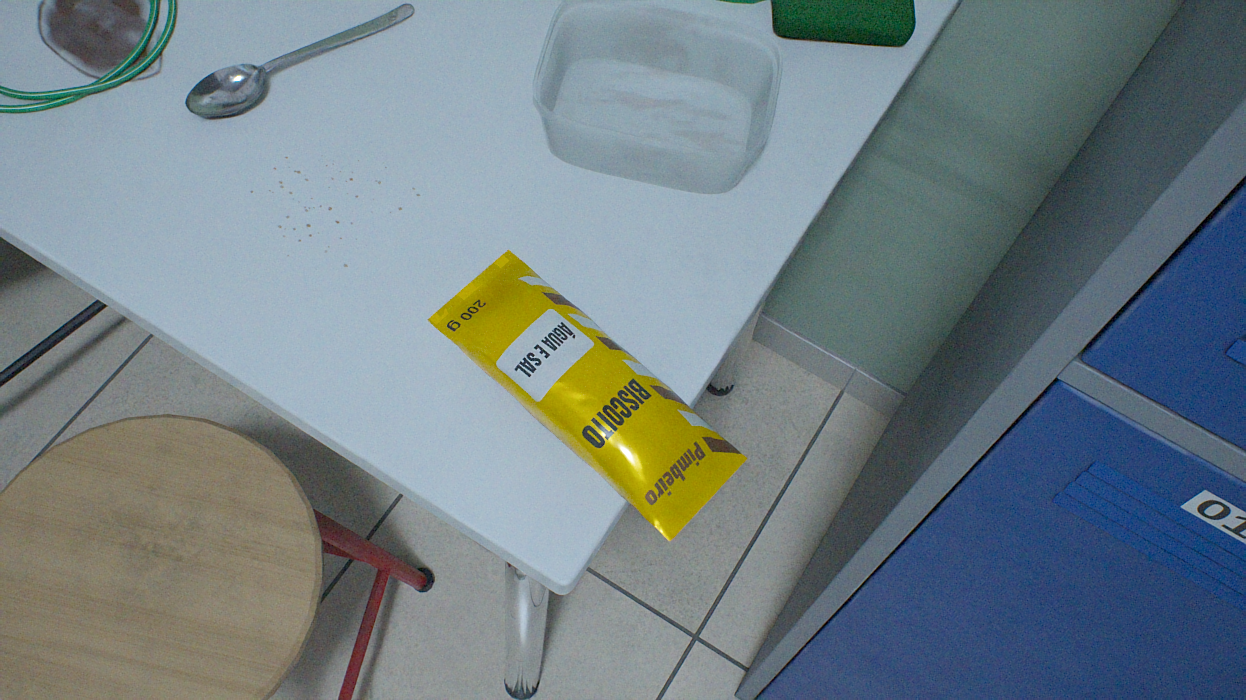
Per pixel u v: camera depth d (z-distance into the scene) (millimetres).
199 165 845
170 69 880
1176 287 524
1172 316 539
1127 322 558
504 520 746
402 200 845
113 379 1566
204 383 1573
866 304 1461
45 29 888
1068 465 673
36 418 1534
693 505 738
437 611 1462
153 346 1591
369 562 1275
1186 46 718
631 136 884
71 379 1562
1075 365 602
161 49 883
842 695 1190
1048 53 1032
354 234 829
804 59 929
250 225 826
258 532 1028
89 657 971
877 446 1511
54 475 1037
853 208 1334
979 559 815
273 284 807
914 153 1215
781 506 1556
